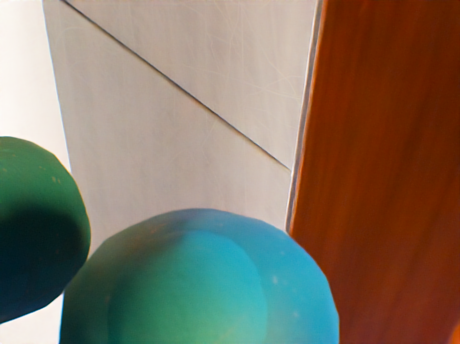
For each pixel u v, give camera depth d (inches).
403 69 4.43
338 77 4.92
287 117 7.05
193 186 9.29
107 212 12.15
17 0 9.77
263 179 7.93
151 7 7.95
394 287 5.59
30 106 11.03
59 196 2.95
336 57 4.83
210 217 2.03
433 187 4.73
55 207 2.91
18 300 2.81
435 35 4.12
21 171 2.86
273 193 7.92
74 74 10.41
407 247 5.24
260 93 7.20
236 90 7.49
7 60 10.23
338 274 6.11
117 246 1.98
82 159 11.83
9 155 2.89
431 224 4.92
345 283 6.09
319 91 5.14
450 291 5.11
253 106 7.40
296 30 6.33
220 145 8.28
